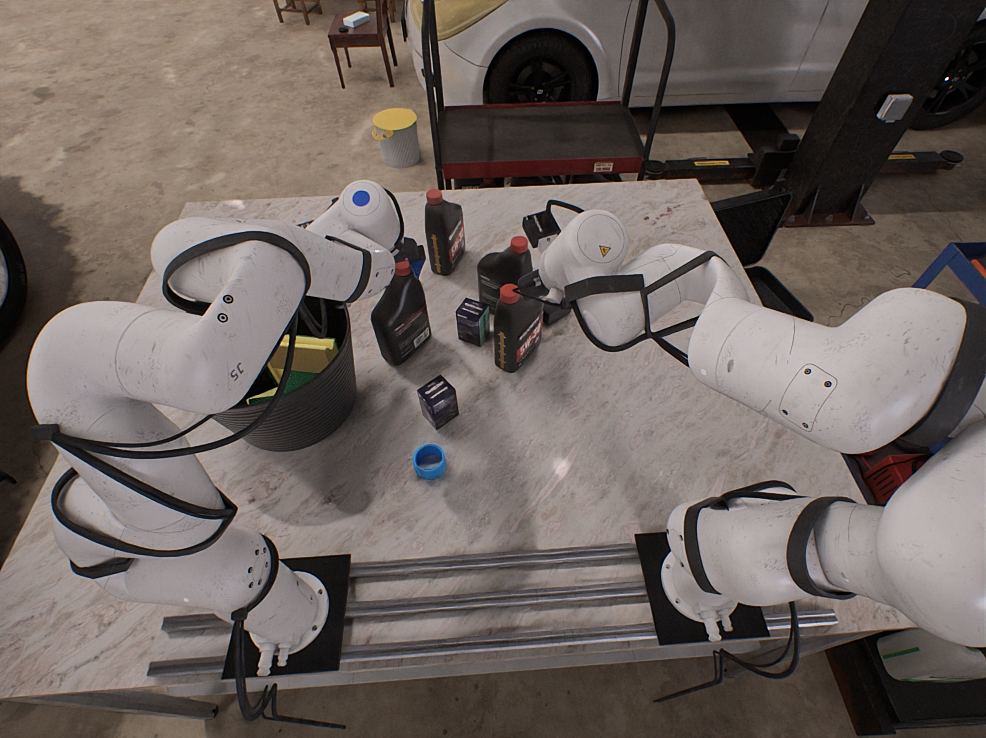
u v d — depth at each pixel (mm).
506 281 1141
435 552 914
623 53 2918
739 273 1345
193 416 1092
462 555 891
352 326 1244
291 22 4606
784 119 3489
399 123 3000
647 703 1482
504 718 1463
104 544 500
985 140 3305
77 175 3154
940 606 324
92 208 2948
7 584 888
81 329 424
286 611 722
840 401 346
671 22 1379
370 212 733
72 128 3500
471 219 1493
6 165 3229
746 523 505
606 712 1470
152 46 4315
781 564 477
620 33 2834
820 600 860
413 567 879
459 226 1305
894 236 2734
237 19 4660
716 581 543
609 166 1652
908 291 376
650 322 574
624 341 570
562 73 3010
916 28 2100
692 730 1442
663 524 941
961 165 3021
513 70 2969
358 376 1152
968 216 2832
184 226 480
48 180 3124
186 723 1463
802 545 468
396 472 1009
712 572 545
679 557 624
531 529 938
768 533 491
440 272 1339
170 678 800
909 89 2300
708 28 2832
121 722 1465
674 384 1131
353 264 658
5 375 2223
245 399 1111
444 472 1008
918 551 328
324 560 881
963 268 1325
